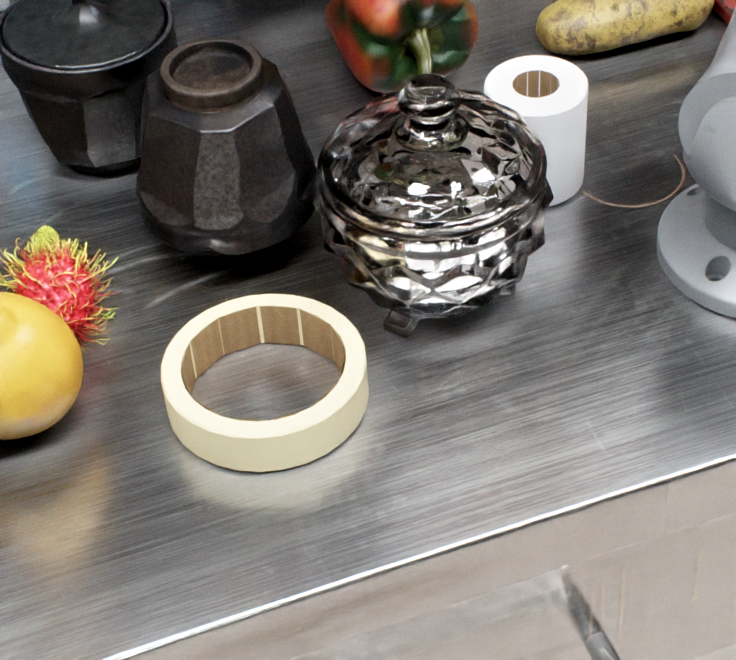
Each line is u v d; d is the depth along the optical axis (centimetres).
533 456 73.1
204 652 68.3
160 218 80.3
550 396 75.7
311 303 77.5
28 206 88.1
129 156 88.0
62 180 89.6
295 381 77.4
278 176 79.1
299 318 77.8
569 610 77.9
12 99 95.3
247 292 82.1
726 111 70.8
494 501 71.3
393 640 74.5
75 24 84.7
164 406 76.7
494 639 77.3
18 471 74.3
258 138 77.6
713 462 72.3
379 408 75.8
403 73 91.3
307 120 92.3
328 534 70.5
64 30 84.7
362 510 71.4
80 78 82.8
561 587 76.4
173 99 77.5
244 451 72.3
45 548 71.0
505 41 96.8
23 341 70.7
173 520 71.6
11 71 84.7
